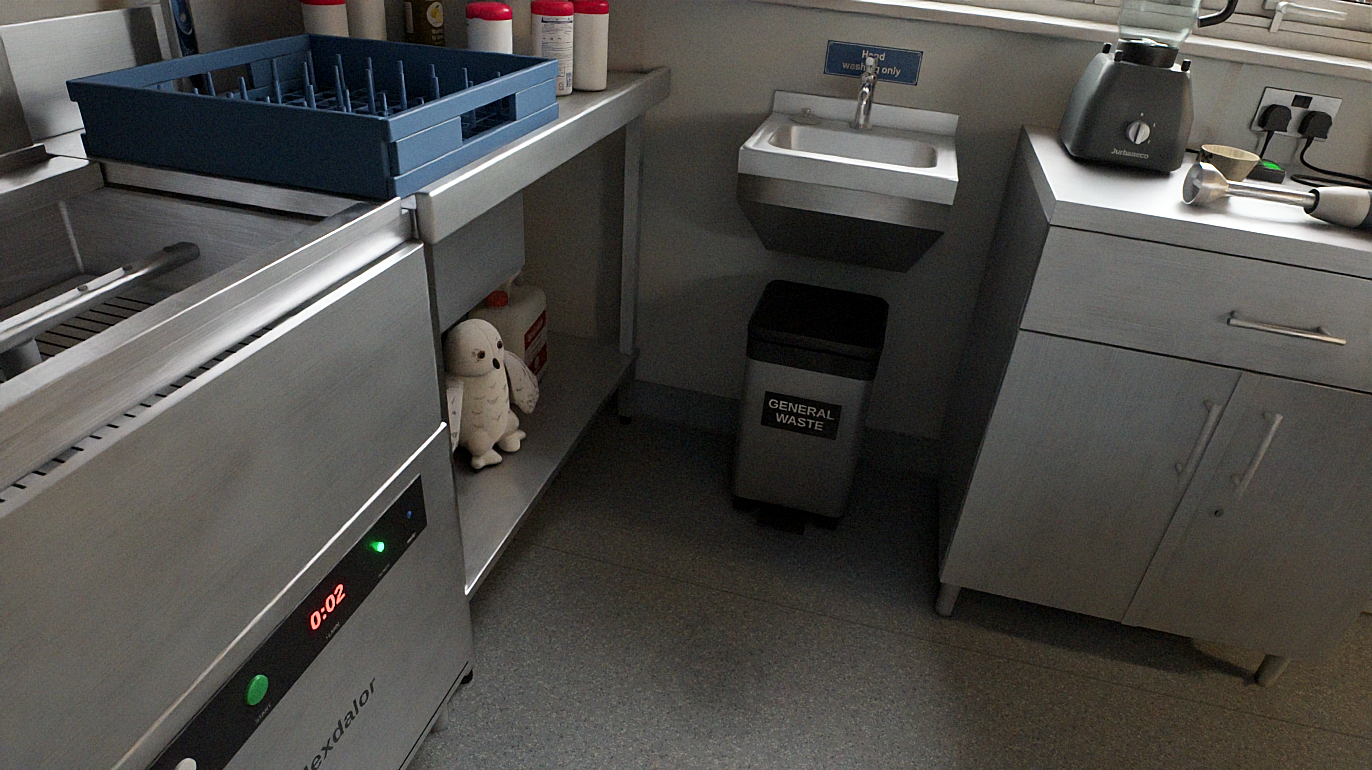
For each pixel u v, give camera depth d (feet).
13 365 2.526
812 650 5.231
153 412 2.045
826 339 5.459
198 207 3.343
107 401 1.968
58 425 1.846
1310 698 5.103
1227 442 4.261
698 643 5.217
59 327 3.259
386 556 3.296
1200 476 4.396
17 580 1.731
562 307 7.176
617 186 6.480
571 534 6.024
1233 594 4.713
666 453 6.994
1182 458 4.386
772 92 5.811
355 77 4.710
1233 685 5.171
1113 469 4.528
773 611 5.503
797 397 5.706
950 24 5.292
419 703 3.868
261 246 3.355
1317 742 4.805
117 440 1.935
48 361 2.007
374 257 2.965
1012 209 5.209
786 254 6.389
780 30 5.591
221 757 2.503
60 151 3.520
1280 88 4.951
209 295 2.229
